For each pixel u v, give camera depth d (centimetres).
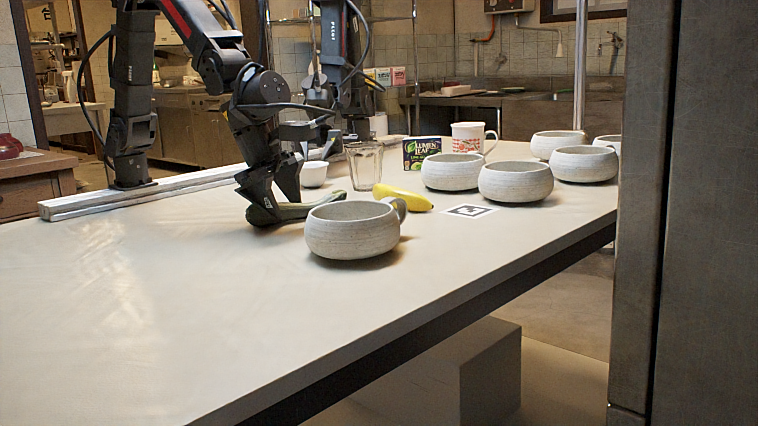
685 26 48.3
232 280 73.6
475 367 128.0
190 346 57.0
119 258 84.3
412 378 134.3
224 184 130.1
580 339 226.0
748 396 51.1
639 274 55.6
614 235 100.1
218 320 62.4
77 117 395.1
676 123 50.4
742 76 46.3
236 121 93.5
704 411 54.0
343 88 143.2
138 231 97.6
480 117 411.5
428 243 83.9
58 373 53.1
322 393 56.0
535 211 97.3
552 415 141.5
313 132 93.5
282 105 88.4
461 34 407.6
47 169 191.4
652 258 54.5
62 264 83.0
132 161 115.0
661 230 54.1
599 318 242.4
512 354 138.8
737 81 46.6
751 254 48.6
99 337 59.9
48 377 52.5
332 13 140.6
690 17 47.9
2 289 74.5
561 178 115.2
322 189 121.5
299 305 65.2
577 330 233.2
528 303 260.1
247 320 62.1
